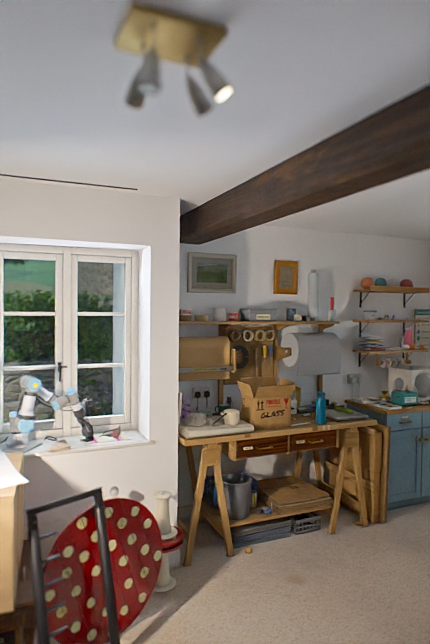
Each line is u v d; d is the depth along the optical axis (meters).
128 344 3.406
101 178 2.736
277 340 4.252
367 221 3.971
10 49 1.377
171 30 1.238
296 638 2.551
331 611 2.783
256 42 1.329
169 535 2.982
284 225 4.197
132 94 1.347
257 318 3.961
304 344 4.001
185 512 3.953
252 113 1.810
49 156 2.348
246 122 1.897
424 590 3.001
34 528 2.191
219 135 2.042
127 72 1.505
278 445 3.461
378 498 3.921
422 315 4.964
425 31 1.269
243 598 2.900
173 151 2.255
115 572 2.552
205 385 4.016
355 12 1.191
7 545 2.080
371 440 3.915
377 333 4.745
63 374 3.219
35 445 2.964
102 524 2.427
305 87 1.595
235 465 4.148
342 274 4.556
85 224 2.962
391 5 1.162
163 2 1.160
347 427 3.706
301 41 1.322
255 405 3.466
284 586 3.030
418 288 4.628
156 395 3.172
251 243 4.158
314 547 3.532
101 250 3.301
